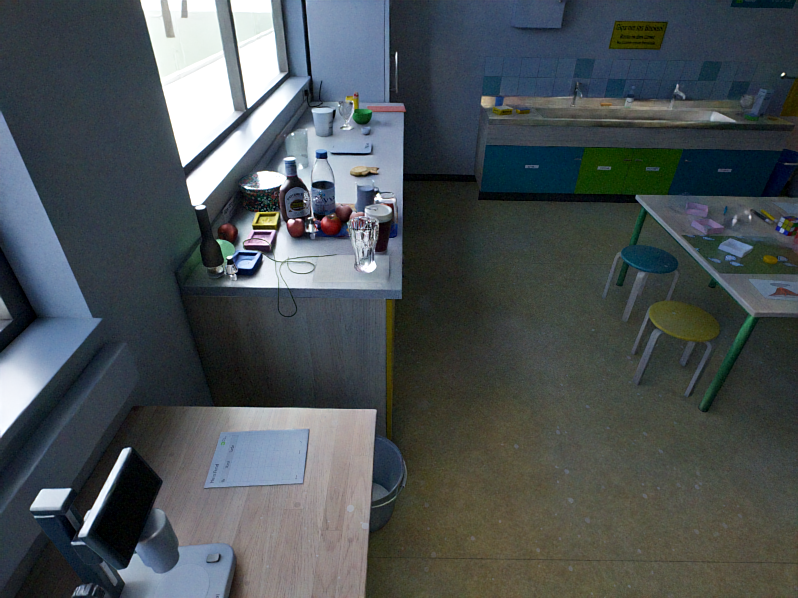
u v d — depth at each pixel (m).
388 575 1.584
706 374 2.404
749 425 2.138
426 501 1.805
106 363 1.031
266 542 0.928
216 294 1.461
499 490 1.849
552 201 4.163
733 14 3.728
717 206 2.652
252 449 1.101
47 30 0.901
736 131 3.756
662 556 1.651
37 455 0.837
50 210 0.916
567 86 4.026
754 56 3.895
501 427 2.103
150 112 1.274
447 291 2.978
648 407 2.215
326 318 1.512
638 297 2.962
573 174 3.961
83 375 1.000
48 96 0.906
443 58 3.915
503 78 3.993
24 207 0.899
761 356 2.525
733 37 3.818
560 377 2.368
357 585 0.867
